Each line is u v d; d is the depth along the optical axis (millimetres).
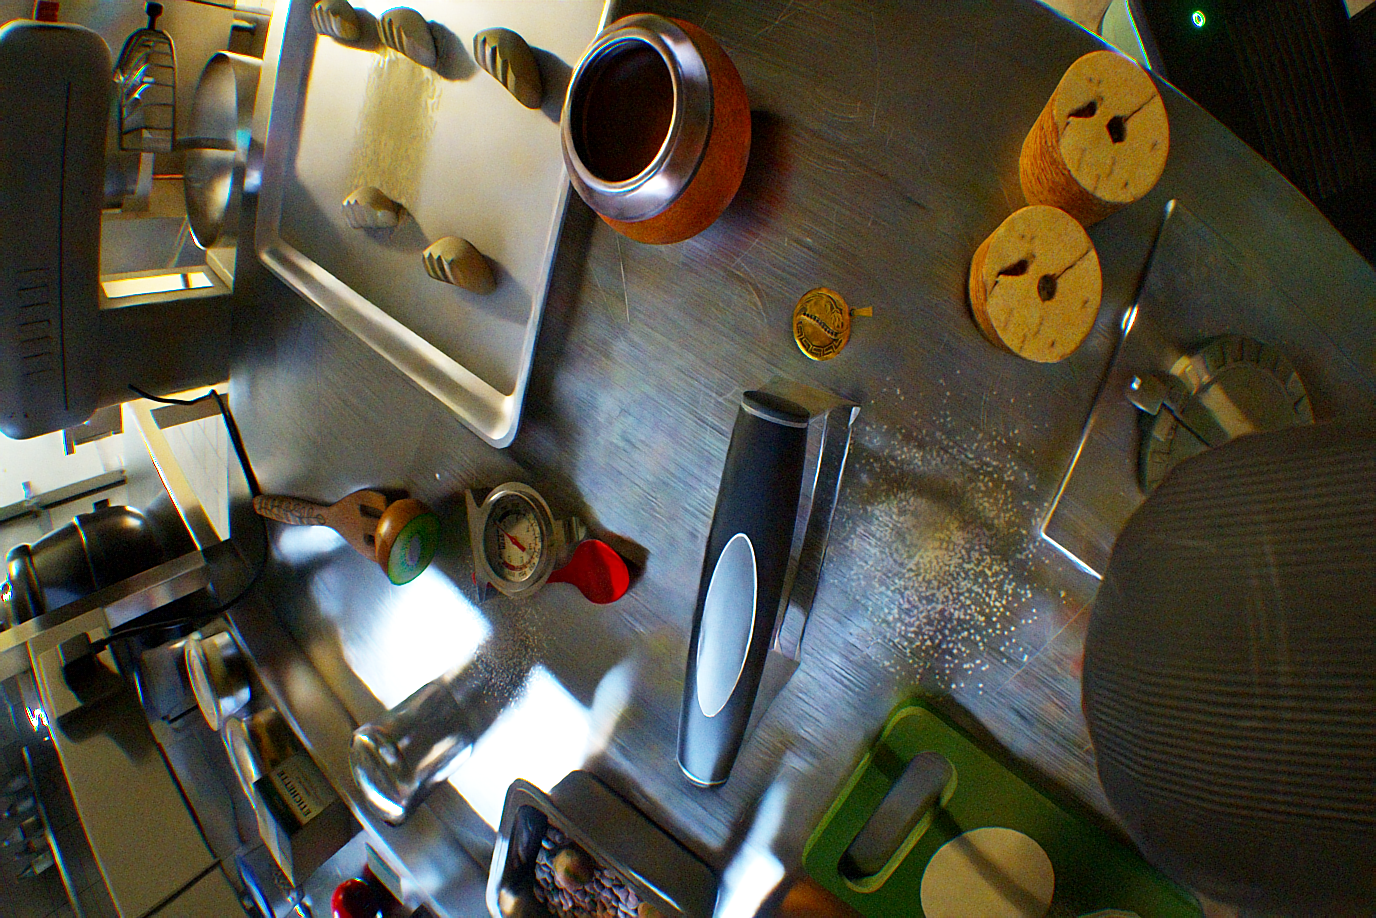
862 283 272
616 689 383
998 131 230
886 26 241
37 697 515
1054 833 259
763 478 186
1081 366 232
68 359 468
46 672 339
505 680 431
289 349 497
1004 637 269
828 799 329
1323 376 167
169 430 2815
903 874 303
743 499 189
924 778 301
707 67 217
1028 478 252
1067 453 242
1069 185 167
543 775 434
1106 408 224
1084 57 148
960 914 290
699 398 320
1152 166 145
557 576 374
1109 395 222
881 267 266
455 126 359
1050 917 265
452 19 346
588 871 368
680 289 313
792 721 331
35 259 389
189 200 691
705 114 216
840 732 319
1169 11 535
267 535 581
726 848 370
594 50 222
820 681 318
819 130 266
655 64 227
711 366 314
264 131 472
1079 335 168
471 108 351
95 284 484
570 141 234
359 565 496
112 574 648
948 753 280
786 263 286
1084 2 766
